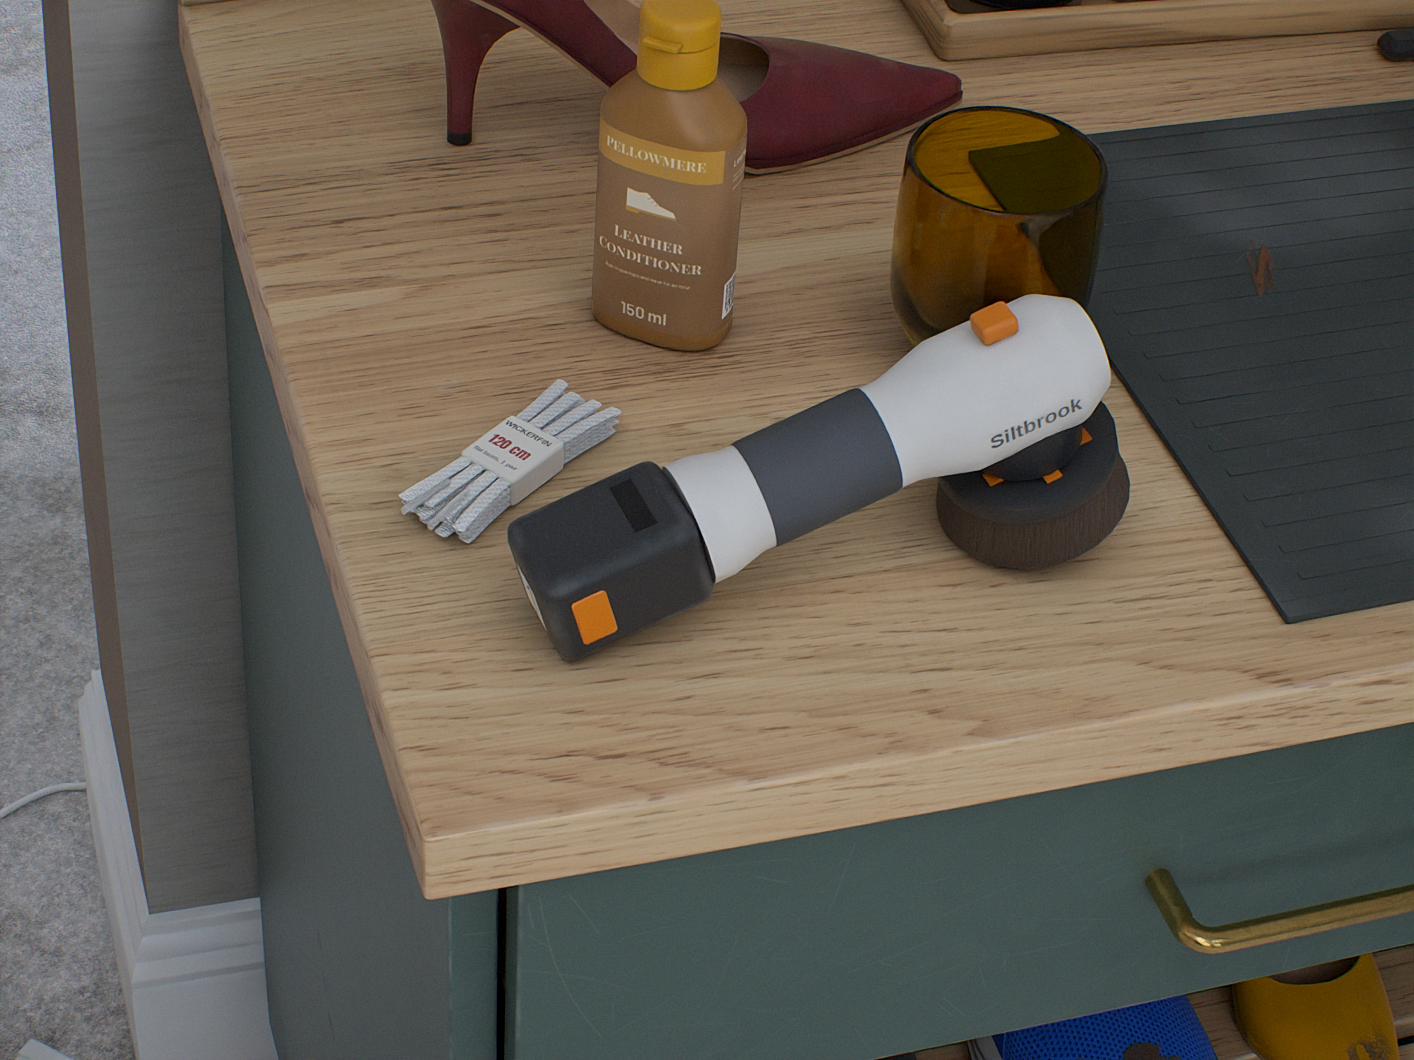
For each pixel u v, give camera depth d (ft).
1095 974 3.488
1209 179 3.979
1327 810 3.419
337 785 3.979
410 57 4.113
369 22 4.185
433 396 3.498
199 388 4.796
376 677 3.112
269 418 4.162
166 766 5.324
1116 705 3.149
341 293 3.652
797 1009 3.355
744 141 3.442
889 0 4.329
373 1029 3.999
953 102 4.061
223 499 4.962
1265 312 3.733
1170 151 4.026
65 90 4.594
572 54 3.778
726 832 3.058
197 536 4.997
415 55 4.118
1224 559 3.355
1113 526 3.292
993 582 3.296
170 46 4.361
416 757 3.018
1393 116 4.156
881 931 3.307
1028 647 3.214
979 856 3.273
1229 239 3.865
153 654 5.139
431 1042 3.445
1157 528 3.391
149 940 5.572
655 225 3.485
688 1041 3.334
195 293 4.671
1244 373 3.628
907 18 4.290
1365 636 3.265
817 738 3.080
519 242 3.763
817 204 3.878
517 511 3.340
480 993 3.261
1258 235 3.878
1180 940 3.330
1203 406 3.567
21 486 7.411
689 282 3.524
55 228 8.332
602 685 3.123
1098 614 3.265
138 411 4.787
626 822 3.001
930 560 3.319
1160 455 3.500
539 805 2.976
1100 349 3.180
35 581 7.129
